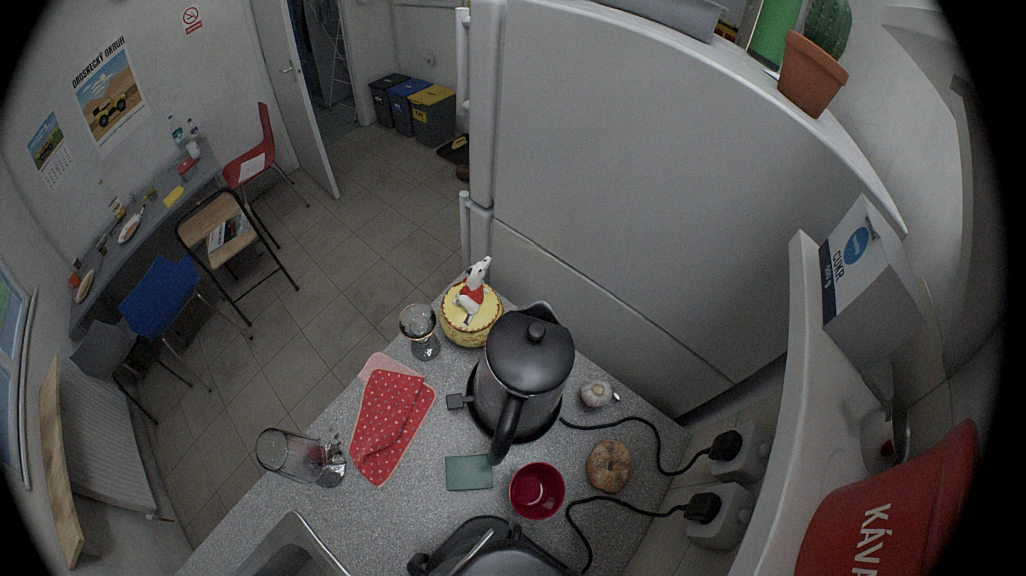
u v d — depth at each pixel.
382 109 2.658
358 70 2.376
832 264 0.157
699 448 0.464
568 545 0.422
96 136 0.722
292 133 2.101
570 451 0.517
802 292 0.167
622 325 0.530
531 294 0.666
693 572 0.246
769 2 0.271
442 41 2.184
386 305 1.715
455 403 0.522
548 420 0.506
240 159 1.792
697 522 0.277
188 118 1.361
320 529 0.406
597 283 0.513
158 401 1.194
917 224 0.112
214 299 1.654
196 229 1.034
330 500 0.440
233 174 1.710
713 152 0.262
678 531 0.346
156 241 1.524
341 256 1.896
